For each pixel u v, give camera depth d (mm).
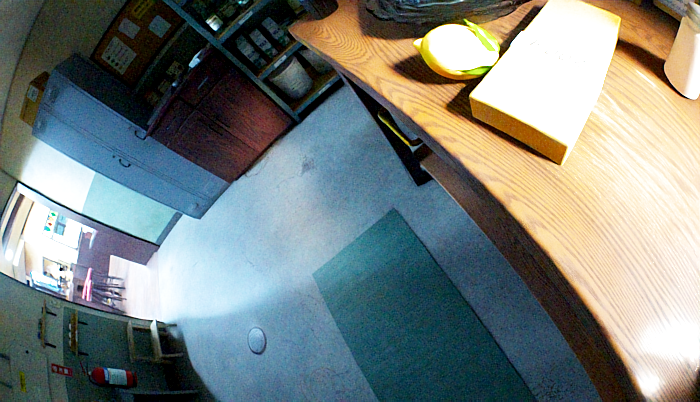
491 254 952
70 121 889
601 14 146
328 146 1632
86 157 1119
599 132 152
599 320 112
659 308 84
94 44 882
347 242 1295
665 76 112
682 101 97
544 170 170
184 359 1590
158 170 1575
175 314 1851
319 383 1059
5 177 662
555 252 146
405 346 964
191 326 1674
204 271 1815
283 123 1809
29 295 675
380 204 1289
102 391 878
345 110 1696
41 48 518
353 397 963
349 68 337
